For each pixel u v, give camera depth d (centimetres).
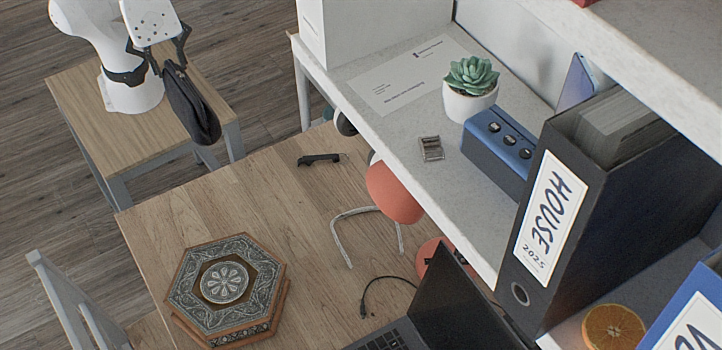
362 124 104.3
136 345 160.9
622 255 74.8
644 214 68.5
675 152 60.5
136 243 144.6
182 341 130.0
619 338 76.6
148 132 182.5
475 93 95.9
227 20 311.2
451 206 92.6
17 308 218.0
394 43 114.5
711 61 48.4
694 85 46.8
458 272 112.8
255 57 294.7
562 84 100.6
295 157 159.5
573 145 57.1
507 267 76.9
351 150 160.7
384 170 114.1
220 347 128.1
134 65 177.4
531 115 103.4
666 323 56.2
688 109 47.7
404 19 111.6
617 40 50.8
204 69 290.1
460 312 114.8
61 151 261.0
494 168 91.9
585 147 62.1
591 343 76.3
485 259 87.1
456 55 112.4
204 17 312.8
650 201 66.6
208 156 239.8
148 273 139.8
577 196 59.6
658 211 70.6
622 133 60.7
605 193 57.8
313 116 271.3
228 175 156.3
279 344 129.3
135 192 247.6
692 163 65.6
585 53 54.4
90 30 162.9
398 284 137.2
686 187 70.2
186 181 250.6
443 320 119.9
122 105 185.6
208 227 147.0
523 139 90.5
